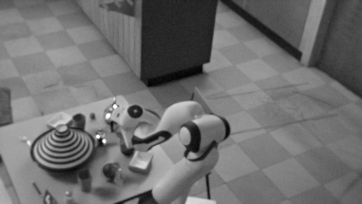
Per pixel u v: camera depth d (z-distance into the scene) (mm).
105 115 2618
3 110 3373
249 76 4509
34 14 5153
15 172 2402
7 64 4412
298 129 3954
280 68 4646
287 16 4748
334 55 4468
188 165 1934
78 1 5081
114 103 2713
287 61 4750
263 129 3926
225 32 5124
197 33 4160
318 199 3382
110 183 2379
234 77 4482
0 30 4858
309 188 3456
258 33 5148
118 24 4254
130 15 3873
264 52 4856
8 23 4972
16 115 3875
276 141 3823
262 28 5137
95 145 2472
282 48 4928
